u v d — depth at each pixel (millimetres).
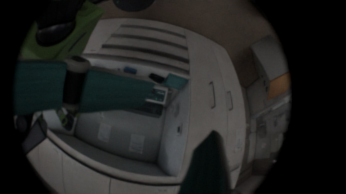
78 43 221
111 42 743
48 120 457
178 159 493
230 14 572
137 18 1100
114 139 1000
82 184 277
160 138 1077
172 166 530
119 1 648
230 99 671
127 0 645
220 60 876
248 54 967
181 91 791
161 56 725
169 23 1117
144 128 1102
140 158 952
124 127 1075
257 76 1229
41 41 65
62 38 113
